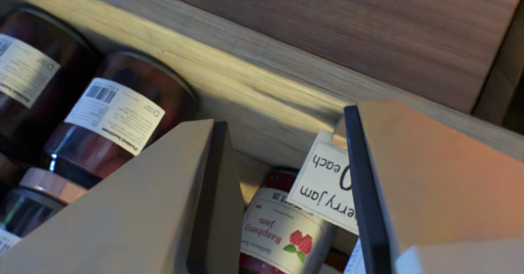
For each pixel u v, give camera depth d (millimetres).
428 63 379
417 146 74
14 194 383
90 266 60
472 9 394
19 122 412
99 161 387
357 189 77
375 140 78
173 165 80
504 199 61
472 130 347
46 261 62
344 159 363
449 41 385
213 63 386
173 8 385
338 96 358
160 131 411
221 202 81
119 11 387
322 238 464
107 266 59
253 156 497
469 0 396
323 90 360
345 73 364
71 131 396
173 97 416
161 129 411
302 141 426
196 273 67
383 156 73
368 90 359
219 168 82
